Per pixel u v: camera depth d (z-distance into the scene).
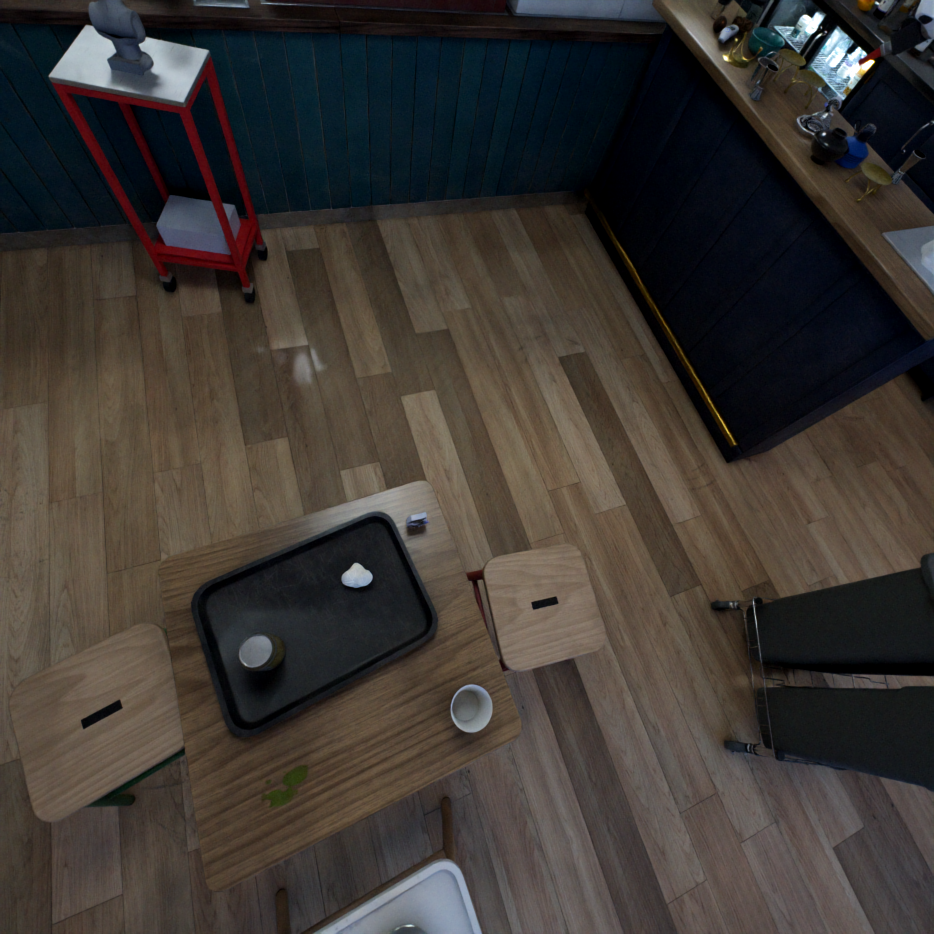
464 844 1.490
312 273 2.325
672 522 2.104
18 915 1.256
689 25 1.862
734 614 1.974
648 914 1.499
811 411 1.839
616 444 2.224
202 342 2.059
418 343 2.263
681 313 2.349
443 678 1.007
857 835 1.704
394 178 2.340
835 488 2.349
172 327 2.064
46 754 1.063
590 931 1.456
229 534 1.749
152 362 1.979
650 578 1.974
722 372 2.196
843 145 1.518
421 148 2.249
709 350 2.238
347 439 1.992
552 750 1.643
